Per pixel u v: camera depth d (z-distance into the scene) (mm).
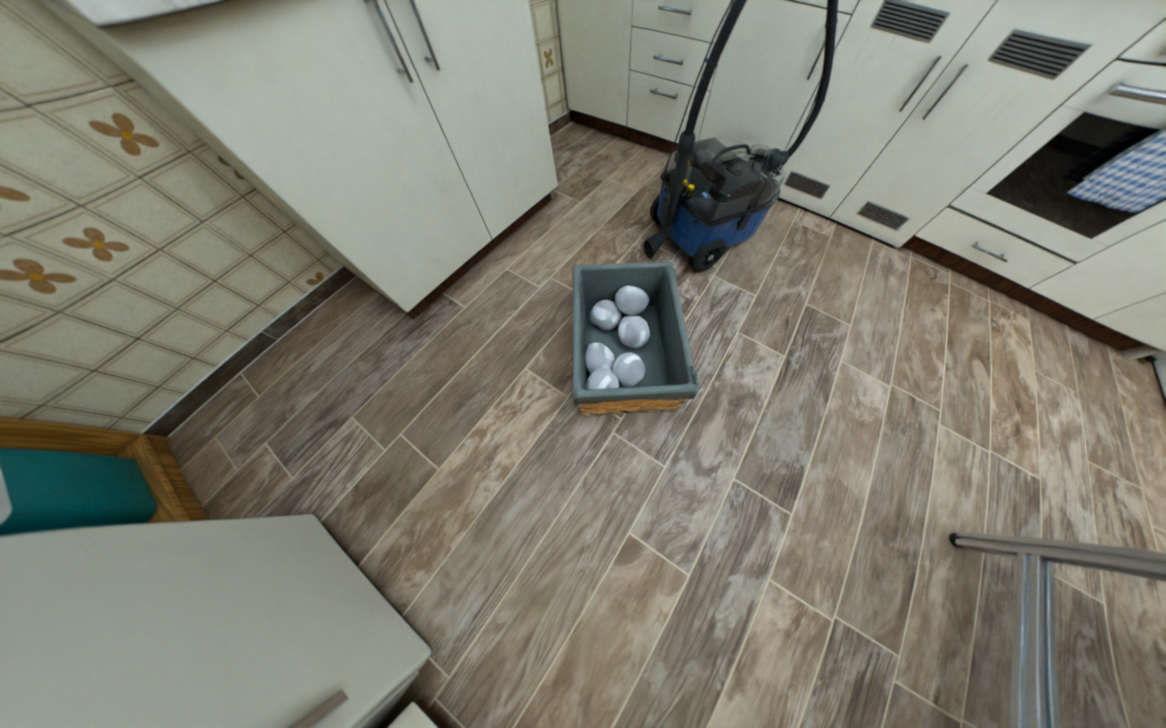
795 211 1449
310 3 464
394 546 781
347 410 962
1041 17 653
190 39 383
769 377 1023
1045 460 873
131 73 498
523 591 739
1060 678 613
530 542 793
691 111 783
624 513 828
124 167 601
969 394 990
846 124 1088
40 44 475
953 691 616
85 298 636
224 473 855
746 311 1155
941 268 1283
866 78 952
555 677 656
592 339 1071
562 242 1330
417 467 881
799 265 1274
